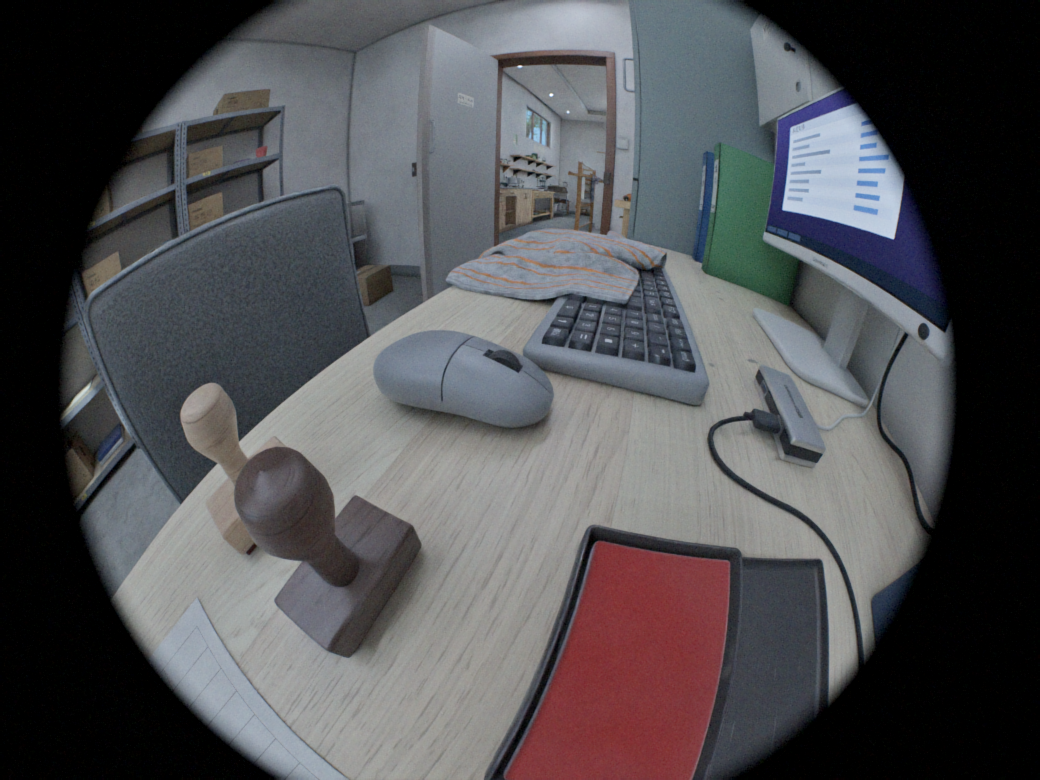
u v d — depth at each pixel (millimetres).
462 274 372
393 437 166
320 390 198
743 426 175
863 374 225
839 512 100
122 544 360
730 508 125
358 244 2964
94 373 530
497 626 90
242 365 290
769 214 362
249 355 298
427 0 856
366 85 1785
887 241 79
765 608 73
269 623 71
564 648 73
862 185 91
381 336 263
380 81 1741
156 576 54
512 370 167
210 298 223
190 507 100
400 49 1462
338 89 1697
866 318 214
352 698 56
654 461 155
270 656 58
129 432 754
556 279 352
